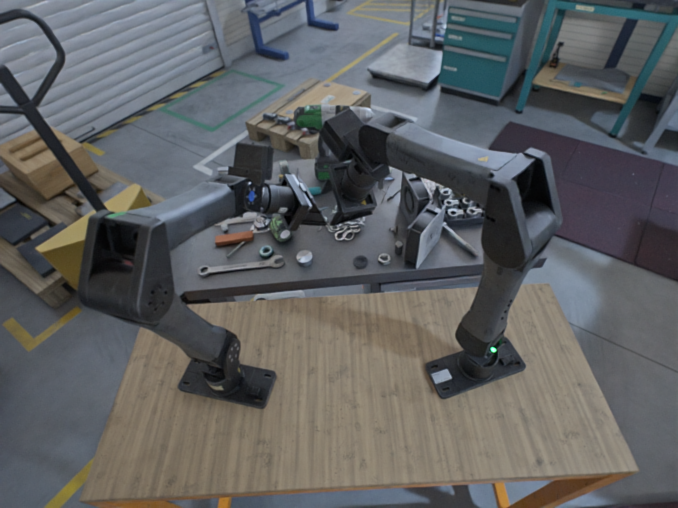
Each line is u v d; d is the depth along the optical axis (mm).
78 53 2751
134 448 704
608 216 2183
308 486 650
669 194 2274
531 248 458
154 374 796
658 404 1530
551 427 691
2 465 1507
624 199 2266
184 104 3338
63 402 1659
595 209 2225
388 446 684
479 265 949
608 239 2073
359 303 884
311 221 830
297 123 1040
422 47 3857
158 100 3374
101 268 456
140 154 2869
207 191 579
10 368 1777
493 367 716
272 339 835
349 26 4325
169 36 3229
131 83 3130
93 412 1624
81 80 2834
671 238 2055
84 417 1612
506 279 522
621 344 1701
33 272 1962
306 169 1230
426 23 3921
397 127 556
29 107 1333
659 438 1451
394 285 1044
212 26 3507
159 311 470
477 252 950
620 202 2252
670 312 1792
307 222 823
